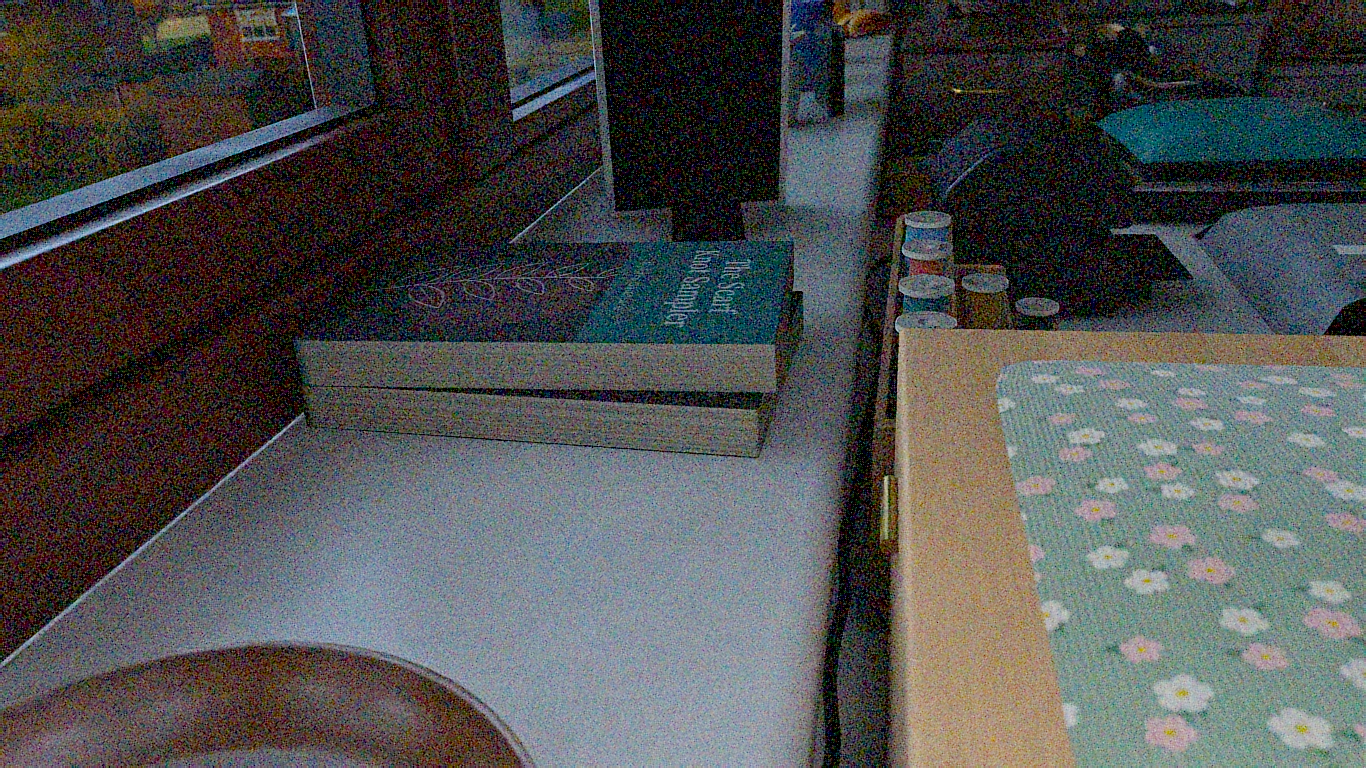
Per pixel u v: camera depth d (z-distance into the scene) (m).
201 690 0.260
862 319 0.553
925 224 0.594
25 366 0.322
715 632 0.300
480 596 0.322
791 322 0.467
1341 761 0.144
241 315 0.424
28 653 0.308
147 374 0.370
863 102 1.124
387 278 0.486
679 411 0.394
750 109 0.690
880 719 0.410
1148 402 0.254
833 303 0.548
